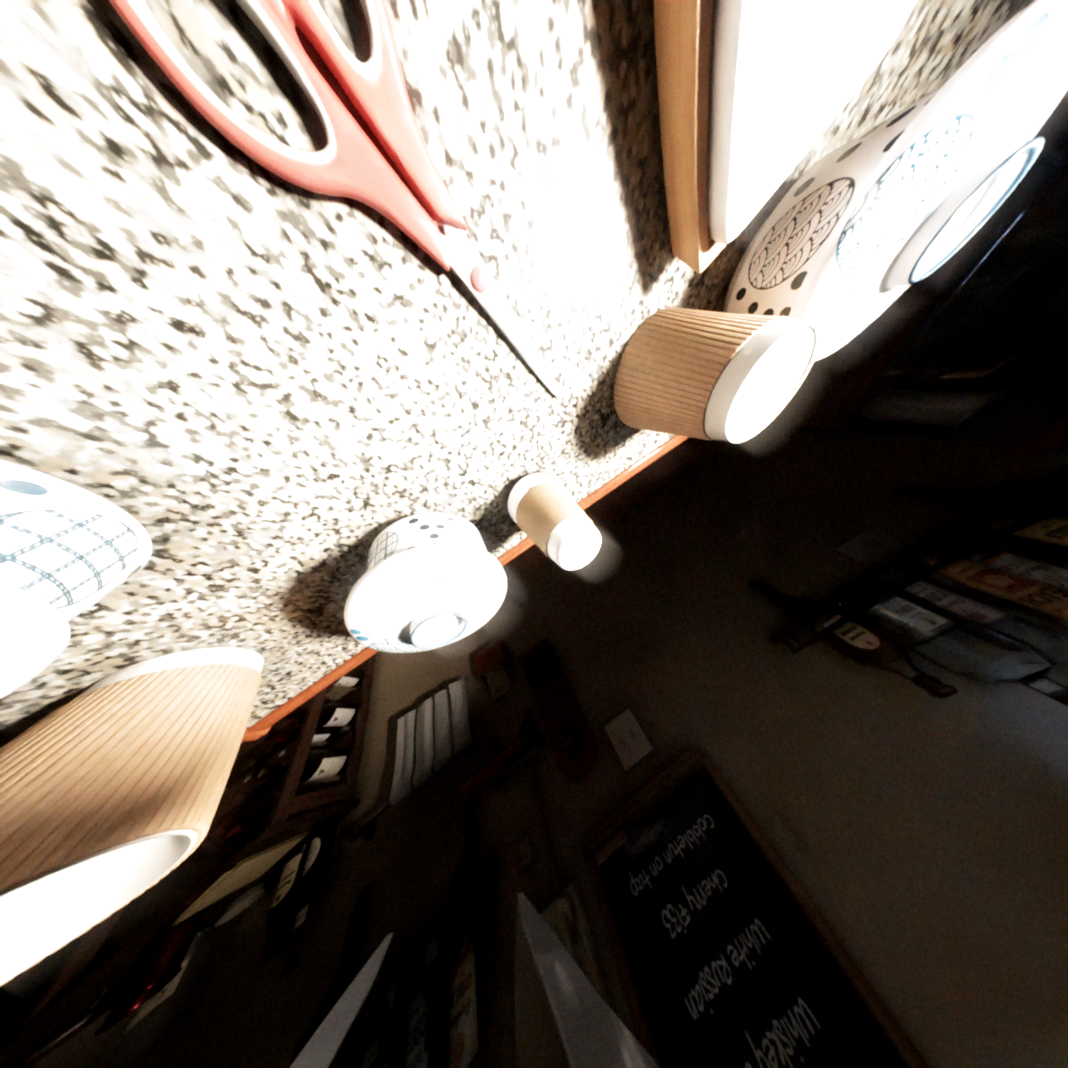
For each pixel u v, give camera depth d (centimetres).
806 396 123.3
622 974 62.6
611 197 16.7
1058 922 56.0
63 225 11.4
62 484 13.2
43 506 12.5
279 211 12.3
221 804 98.1
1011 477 93.2
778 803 67.4
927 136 15.3
